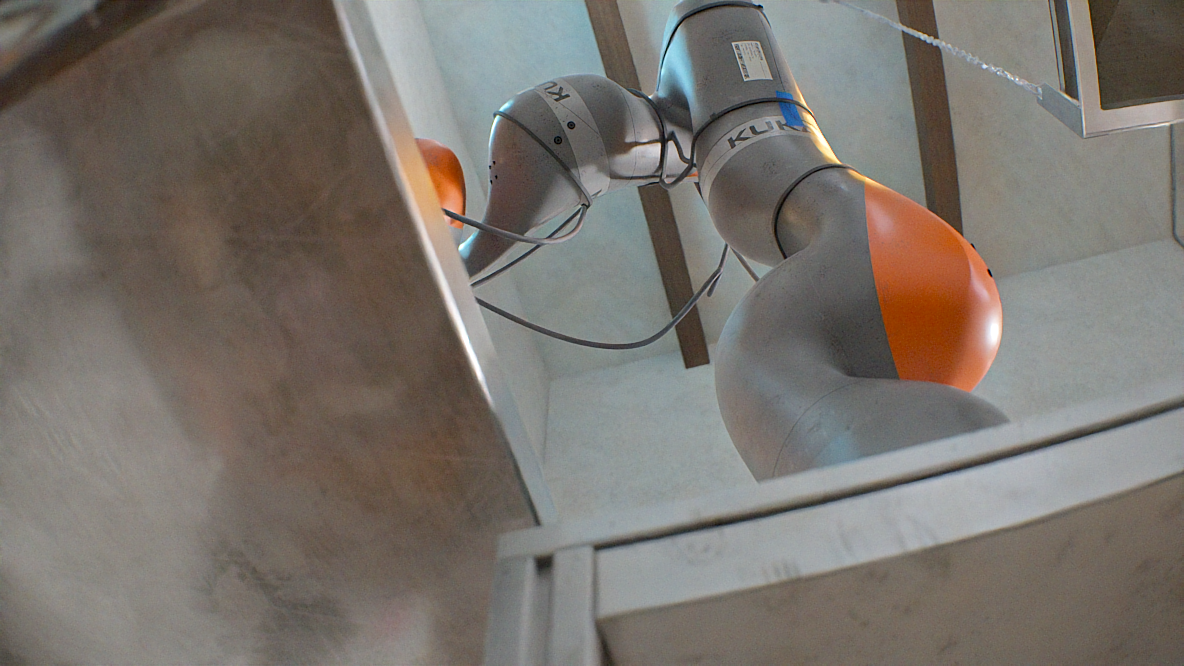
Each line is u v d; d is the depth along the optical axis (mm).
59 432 429
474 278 953
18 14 168
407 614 489
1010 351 3135
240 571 476
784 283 706
